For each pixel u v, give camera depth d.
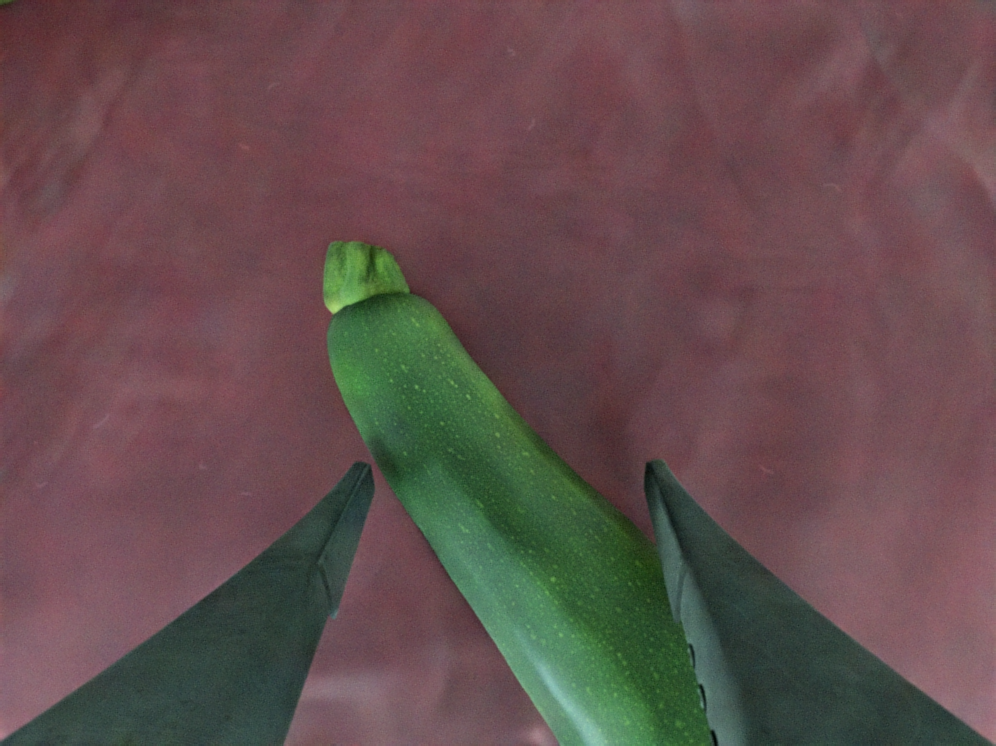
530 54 0.196
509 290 0.184
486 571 0.135
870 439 0.173
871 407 0.174
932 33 0.191
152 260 0.190
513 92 0.194
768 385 0.176
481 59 0.196
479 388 0.147
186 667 0.093
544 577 0.129
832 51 0.191
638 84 0.192
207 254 0.190
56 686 0.172
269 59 0.199
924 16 0.192
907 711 0.081
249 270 0.188
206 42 0.201
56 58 0.202
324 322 0.185
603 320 0.181
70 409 0.184
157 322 0.187
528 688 0.136
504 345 0.181
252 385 0.183
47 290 0.190
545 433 0.177
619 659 0.123
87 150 0.197
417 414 0.141
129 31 0.203
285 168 0.193
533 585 0.130
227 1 0.203
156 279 0.189
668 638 0.125
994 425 0.172
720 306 0.181
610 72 0.193
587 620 0.126
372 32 0.199
